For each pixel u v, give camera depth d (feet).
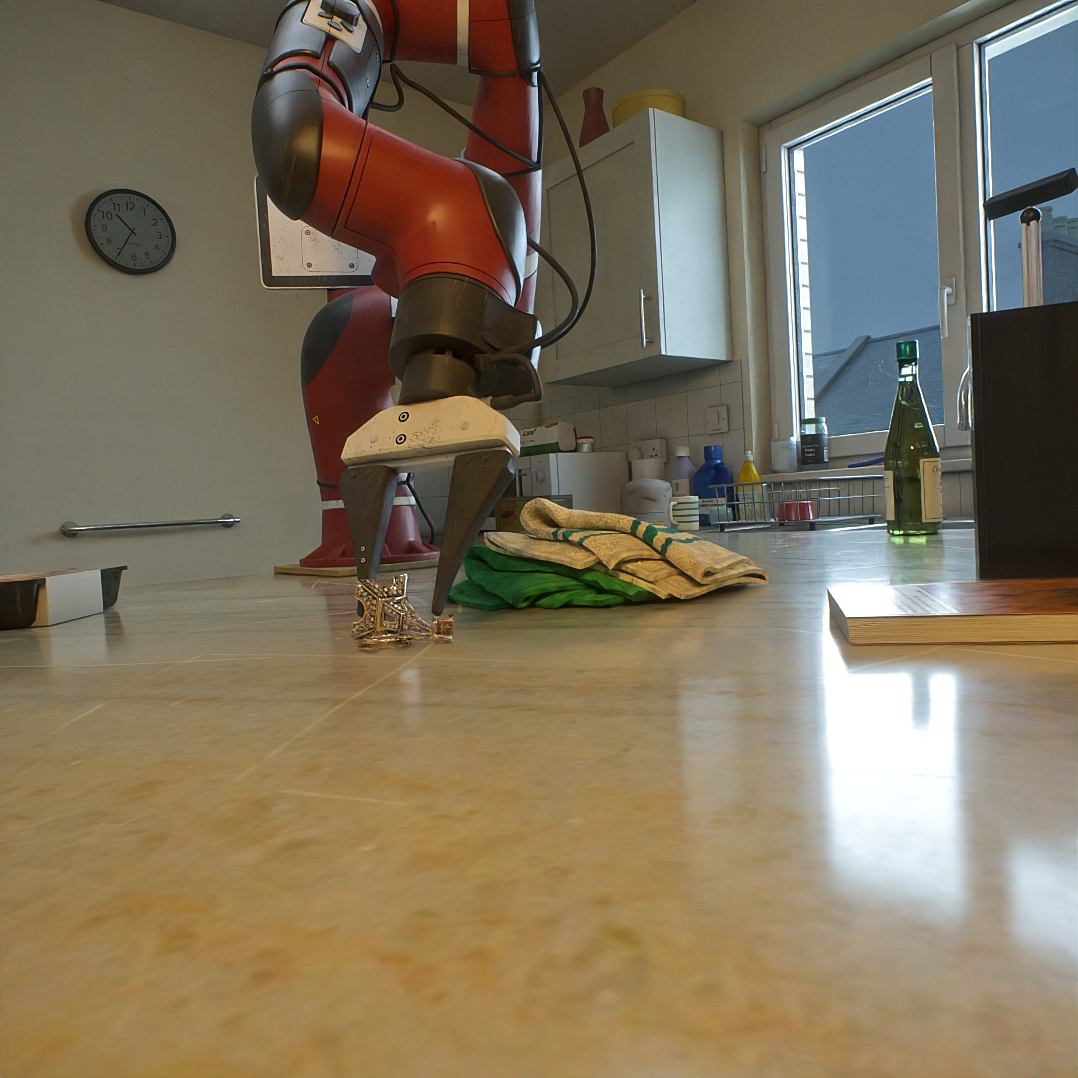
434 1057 0.396
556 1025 0.415
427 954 0.488
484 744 0.916
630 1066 0.381
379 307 3.598
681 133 8.271
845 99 7.763
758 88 8.256
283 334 9.324
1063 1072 0.362
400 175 1.920
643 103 8.411
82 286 8.133
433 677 1.303
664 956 0.471
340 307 3.617
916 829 0.625
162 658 1.645
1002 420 2.151
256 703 1.189
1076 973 0.433
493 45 2.843
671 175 8.186
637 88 9.569
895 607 1.438
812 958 0.461
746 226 8.558
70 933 0.538
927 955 0.457
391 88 10.124
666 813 0.685
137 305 8.428
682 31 8.978
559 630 1.715
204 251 8.817
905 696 1.020
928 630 1.337
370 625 1.726
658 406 9.626
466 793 0.761
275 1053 0.405
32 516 7.881
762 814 0.672
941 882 0.540
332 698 1.193
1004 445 2.153
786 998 0.426
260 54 9.173
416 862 0.617
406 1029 0.418
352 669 1.410
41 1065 0.406
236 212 9.017
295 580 3.550
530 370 1.810
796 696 1.051
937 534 4.192
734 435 8.771
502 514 4.521
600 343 8.842
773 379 8.713
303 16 2.263
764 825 0.649
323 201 1.906
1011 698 0.983
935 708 0.958
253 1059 0.402
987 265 7.021
